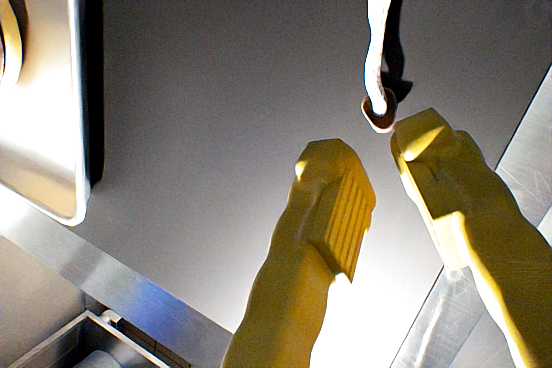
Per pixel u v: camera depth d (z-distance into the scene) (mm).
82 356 1991
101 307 2045
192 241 317
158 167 306
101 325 1838
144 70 281
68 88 320
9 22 304
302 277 122
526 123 191
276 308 117
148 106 290
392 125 203
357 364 283
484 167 119
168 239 329
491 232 104
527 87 184
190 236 316
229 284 314
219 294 323
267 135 254
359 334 273
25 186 366
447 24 189
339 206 133
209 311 336
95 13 284
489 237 103
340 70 219
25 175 374
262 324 116
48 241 419
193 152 286
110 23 281
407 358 266
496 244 101
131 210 338
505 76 186
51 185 365
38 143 363
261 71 241
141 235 343
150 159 307
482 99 193
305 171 141
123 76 292
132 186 327
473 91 194
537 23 174
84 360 1857
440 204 114
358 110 222
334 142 142
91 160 339
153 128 295
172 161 298
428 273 236
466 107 198
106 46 289
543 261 94
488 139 198
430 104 205
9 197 424
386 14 188
